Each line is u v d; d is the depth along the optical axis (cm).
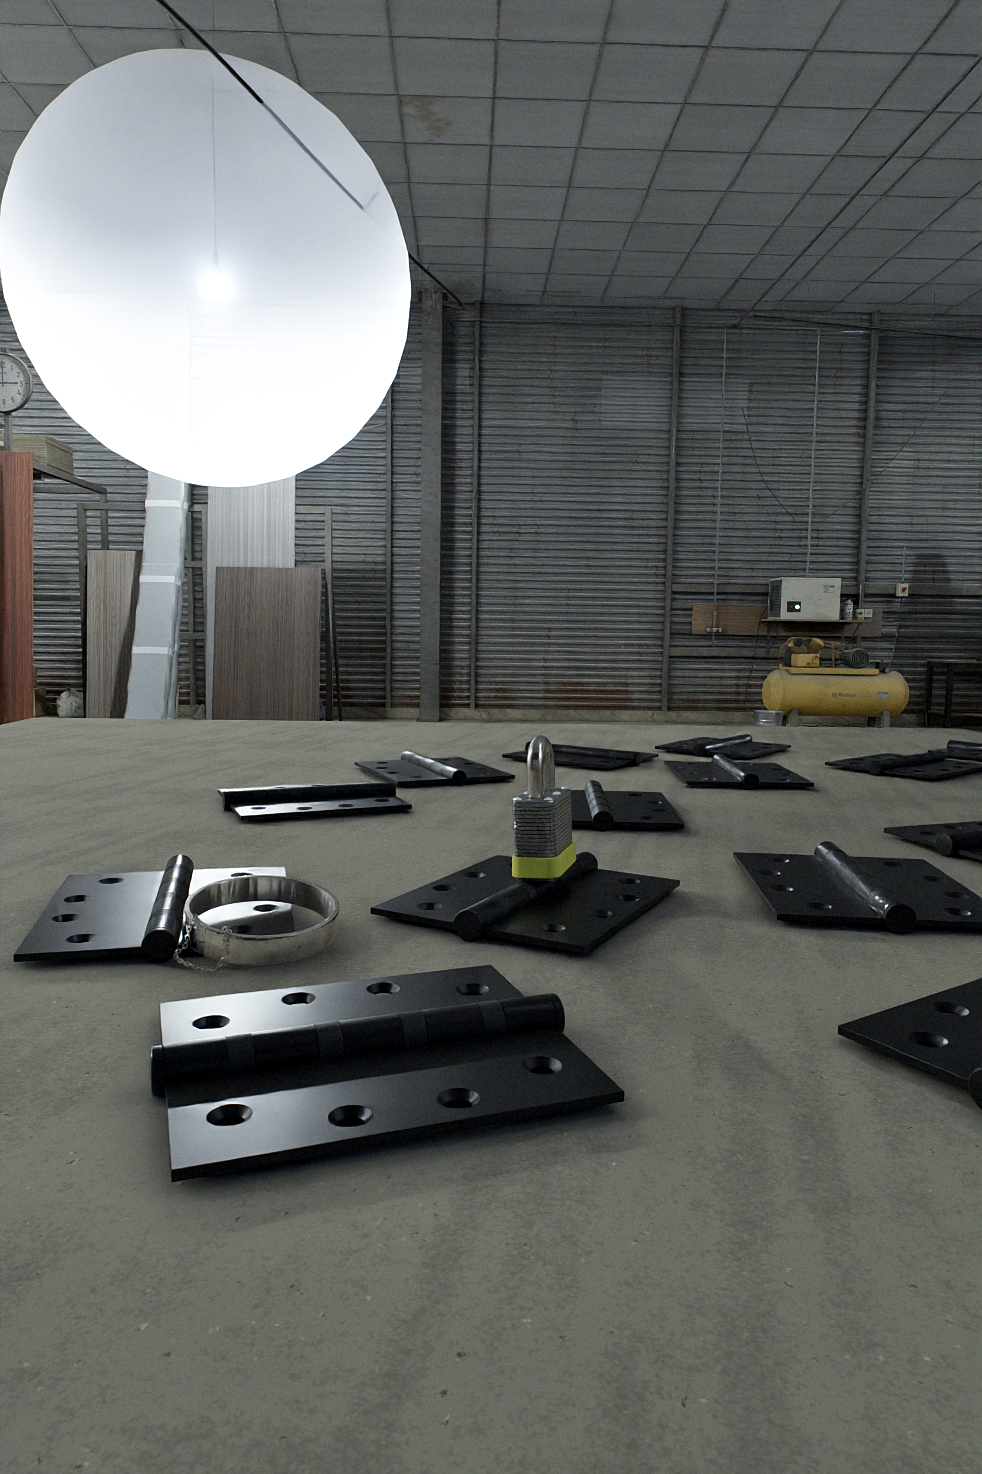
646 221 780.9
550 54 554.3
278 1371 16.6
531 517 1013.8
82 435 991.8
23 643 667.3
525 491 1008.7
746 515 1020.0
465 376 994.5
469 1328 17.6
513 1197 21.7
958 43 538.4
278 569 730.9
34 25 533.8
